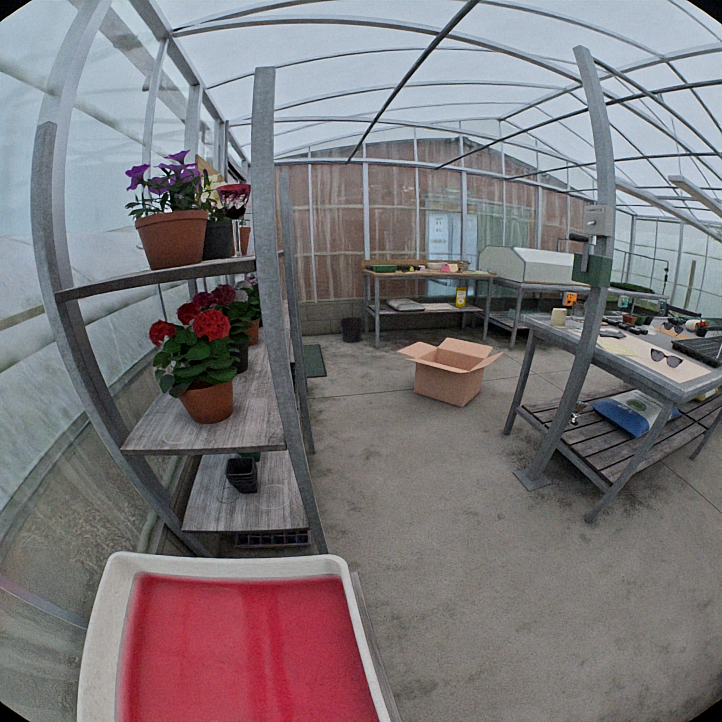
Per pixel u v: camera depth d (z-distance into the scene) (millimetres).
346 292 4655
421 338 3467
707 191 1677
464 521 1119
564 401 1088
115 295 2831
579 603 615
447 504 1226
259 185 349
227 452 547
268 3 367
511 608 675
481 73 1331
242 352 837
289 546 988
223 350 567
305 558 398
